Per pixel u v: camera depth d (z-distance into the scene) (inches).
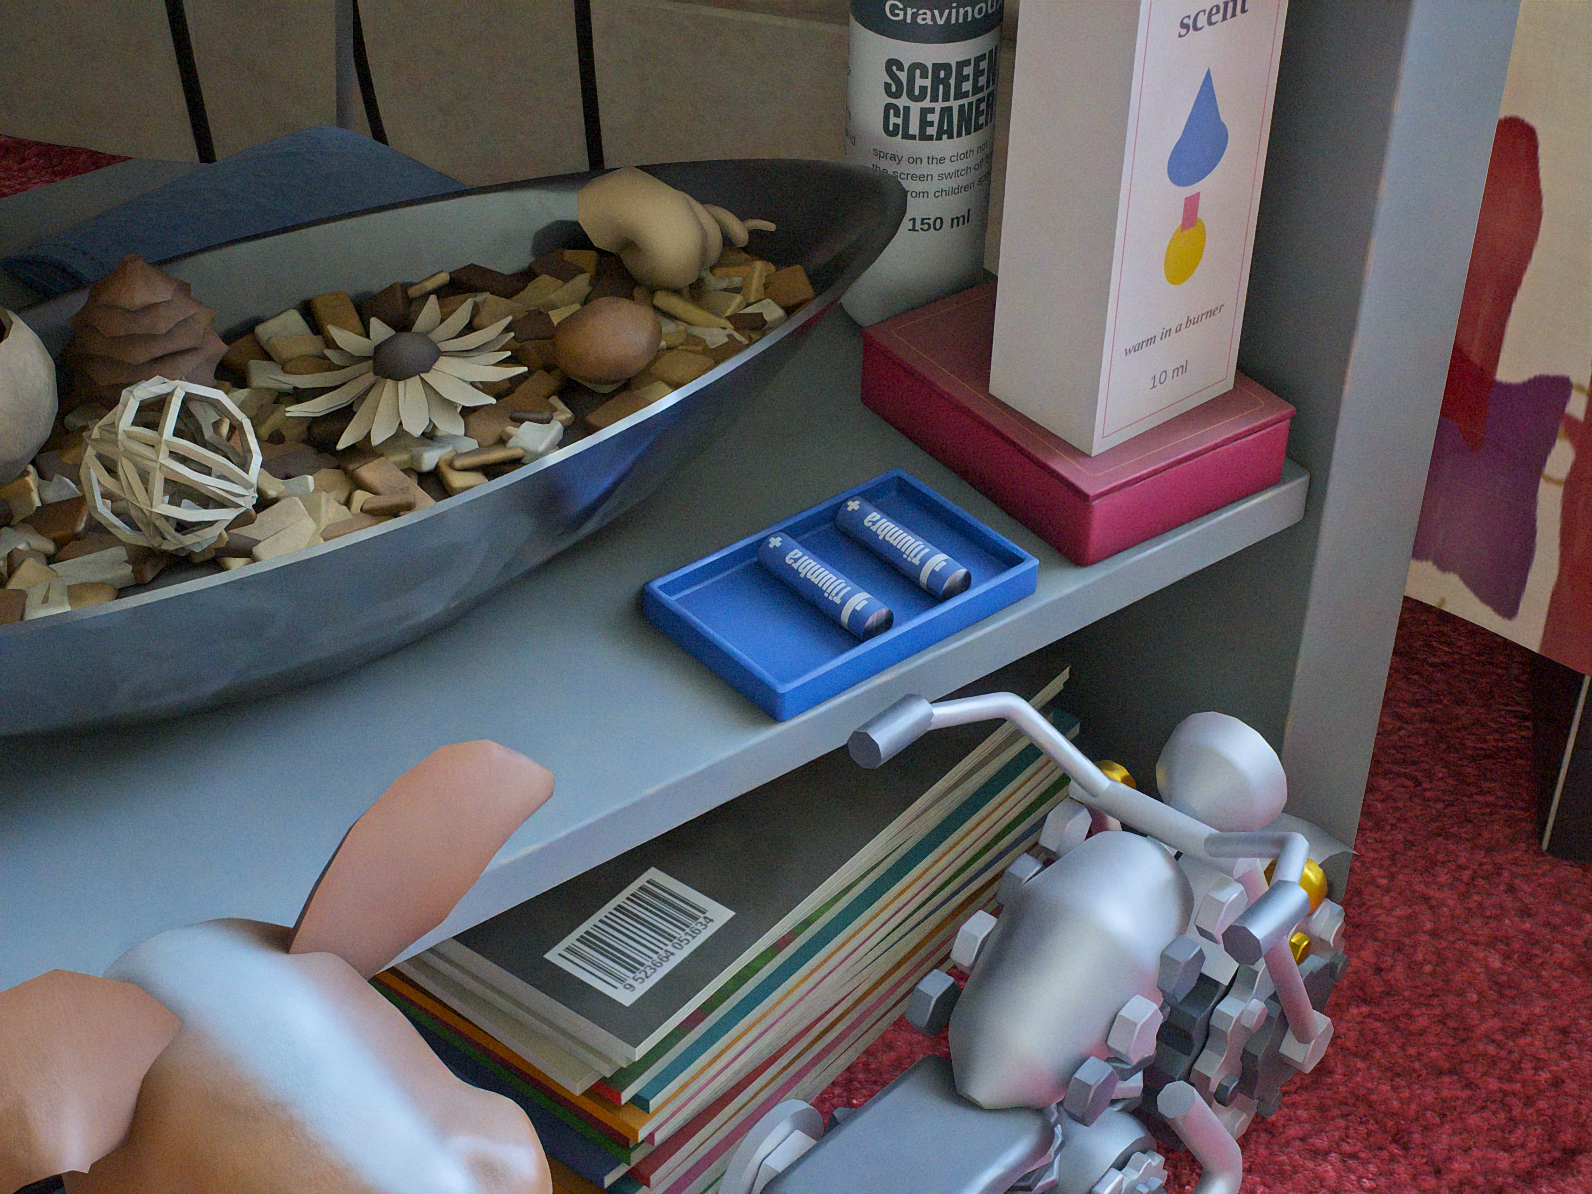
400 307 28.08
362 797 25.74
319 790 25.80
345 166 34.41
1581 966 34.72
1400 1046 33.53
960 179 31.20
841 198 29.63
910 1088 26.52
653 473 27.20
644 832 26.15
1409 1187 31.75
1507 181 31.15
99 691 24.36
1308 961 31.12
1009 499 29.50
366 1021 20.65
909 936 32.93
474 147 48.05
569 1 45.89
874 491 29.41
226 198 33.47
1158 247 27.79
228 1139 19.83
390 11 46.90
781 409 31.20
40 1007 19.21
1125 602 29.36
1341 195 28.58
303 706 26.78
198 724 26.52
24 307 27.06
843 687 27.11
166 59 48.66
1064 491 28.62
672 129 46.80
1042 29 26.92
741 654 26.92
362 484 25.63
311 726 26.54
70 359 26.01
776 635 27.61
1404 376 30.16
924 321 30.91
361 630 25.54
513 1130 20.63
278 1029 20.17
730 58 45.72
